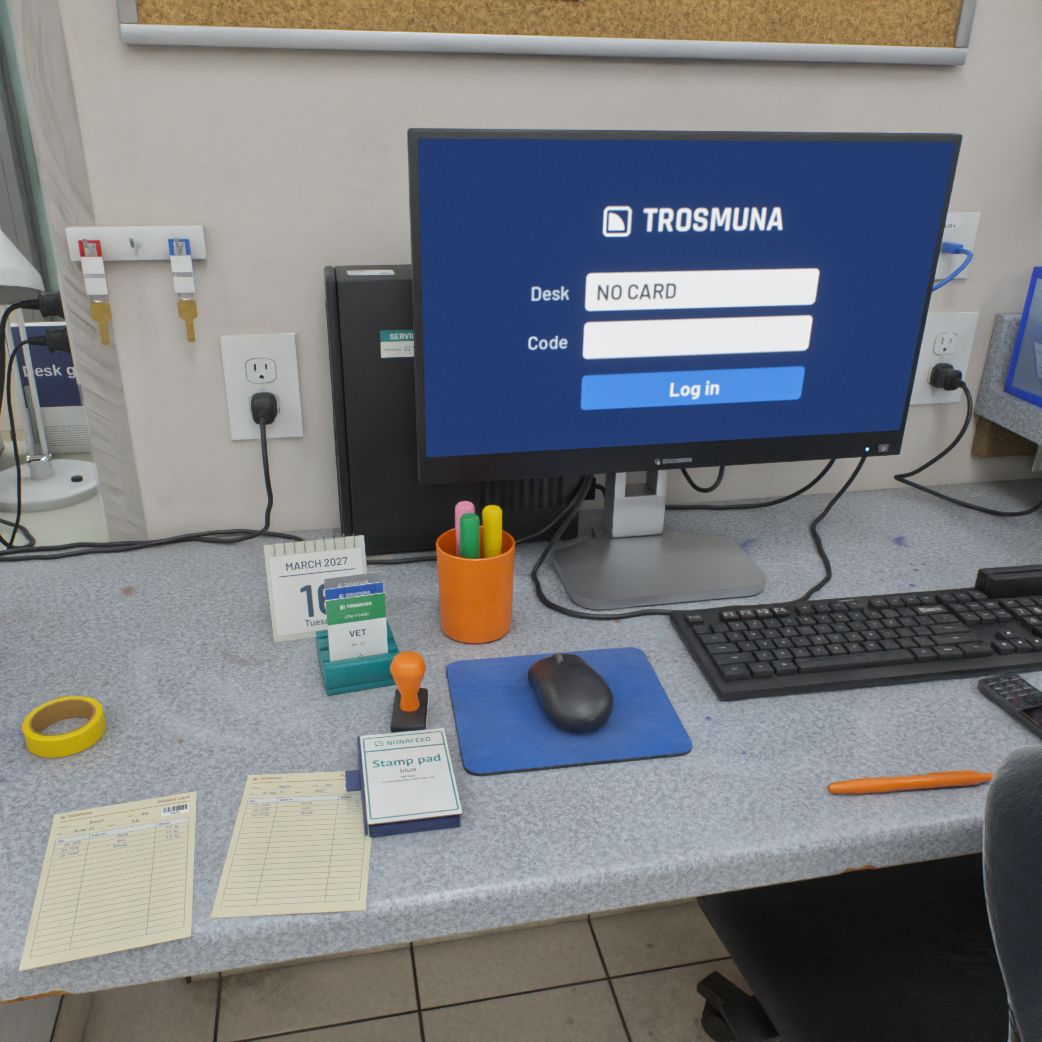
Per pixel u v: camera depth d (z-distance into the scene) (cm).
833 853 73.2
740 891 107.8
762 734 84.4
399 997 146.3
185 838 71.5
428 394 94.5
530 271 91.5
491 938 156.7
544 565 113.2
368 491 110.7
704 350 98.6
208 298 107.0
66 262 102.5
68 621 99.8
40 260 329.2
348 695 88.6
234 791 76.4
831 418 105.2
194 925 64.3
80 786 76.6
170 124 99.1
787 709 87.8
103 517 132.9
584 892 69.4
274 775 78.2
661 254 93.4
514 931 158.1
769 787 78.0
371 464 109.4
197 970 64.8
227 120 100.0
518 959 153.1
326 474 118.7
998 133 118.2
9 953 62.0
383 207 106.8
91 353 114.1
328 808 74.7
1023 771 63.5
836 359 102.3
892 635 96.2
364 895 66.8
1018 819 61.5
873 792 77.2
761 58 106.9
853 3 107.0
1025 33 113.6
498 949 154.8
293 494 118.9
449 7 98.8
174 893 66.7
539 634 99.0
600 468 101.9
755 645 94.9
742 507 129.1
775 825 74.0
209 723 84.4
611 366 97.3
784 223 94.7
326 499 120.0
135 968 63.6
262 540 118.1
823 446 106.6
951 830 75.0
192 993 146.3
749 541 120.2
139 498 115.0
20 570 109.8
